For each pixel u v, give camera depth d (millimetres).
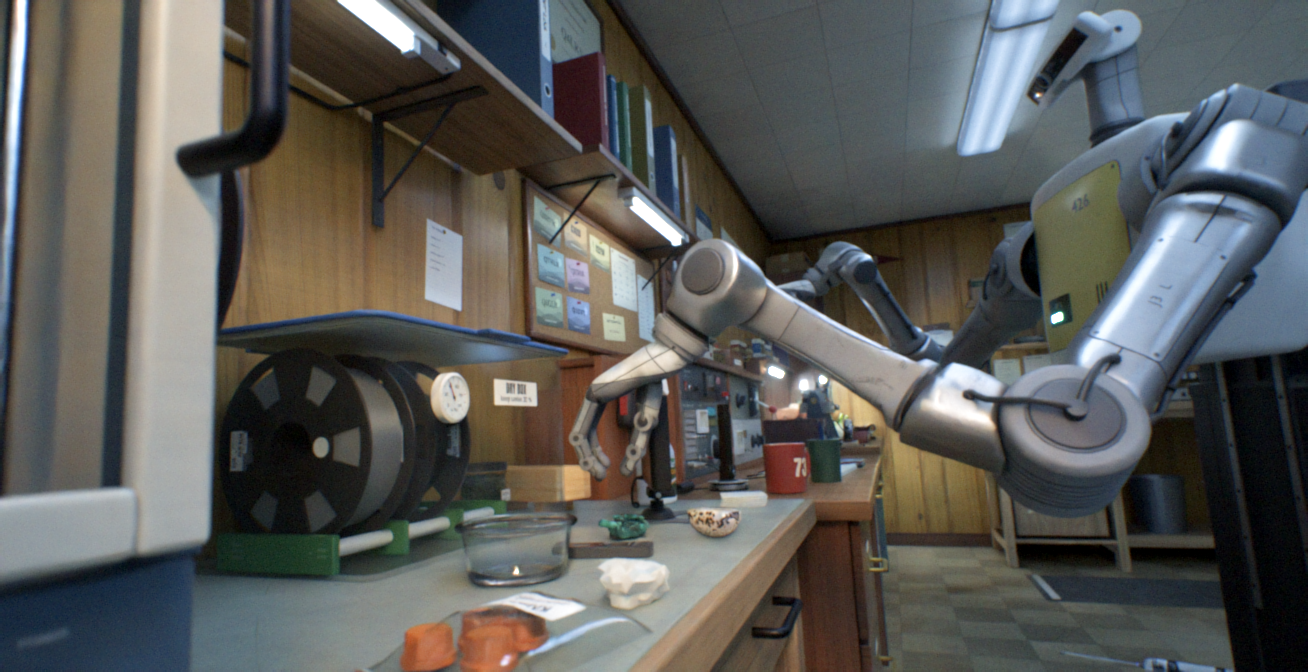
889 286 4816
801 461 1257
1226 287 573
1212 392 916
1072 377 539
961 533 4477
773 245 5160
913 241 4786
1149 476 3998
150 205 205
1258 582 859
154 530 195
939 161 3727
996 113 3008
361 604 505
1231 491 896
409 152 1161
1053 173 4010
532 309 1485
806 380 4193
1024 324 1176
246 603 527
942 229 4723
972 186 4162
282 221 898
